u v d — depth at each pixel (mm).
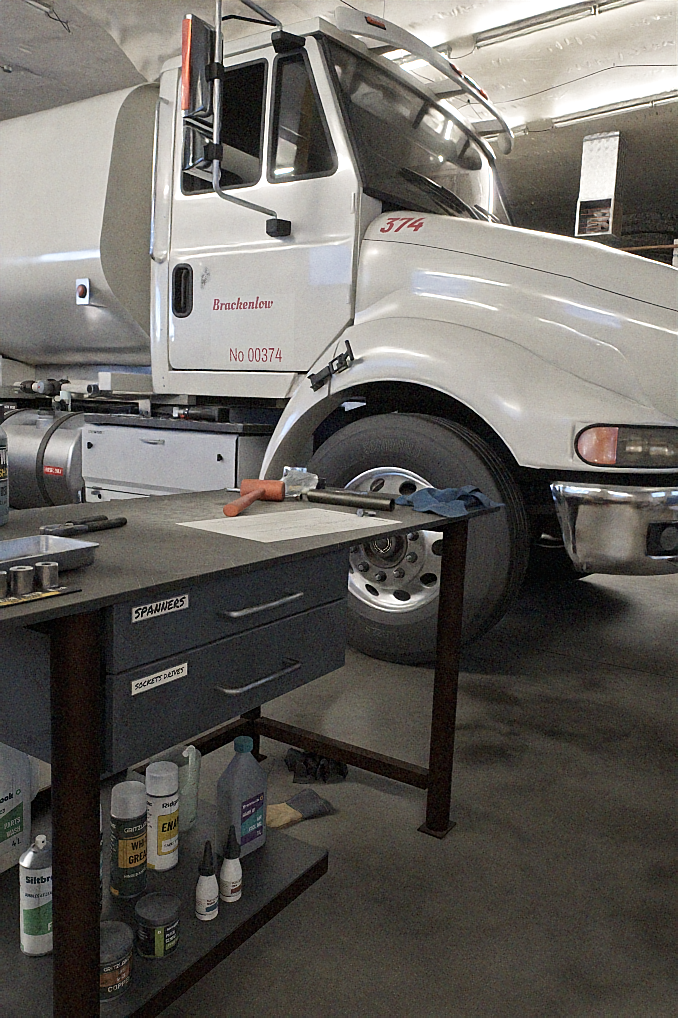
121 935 1236
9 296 4474
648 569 2772
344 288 3364
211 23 7525
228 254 3693
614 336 3091
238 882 1454
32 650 1089
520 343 3082
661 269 3127
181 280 3925
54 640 959
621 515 2721
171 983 1258
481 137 4720
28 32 7838
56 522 1503
